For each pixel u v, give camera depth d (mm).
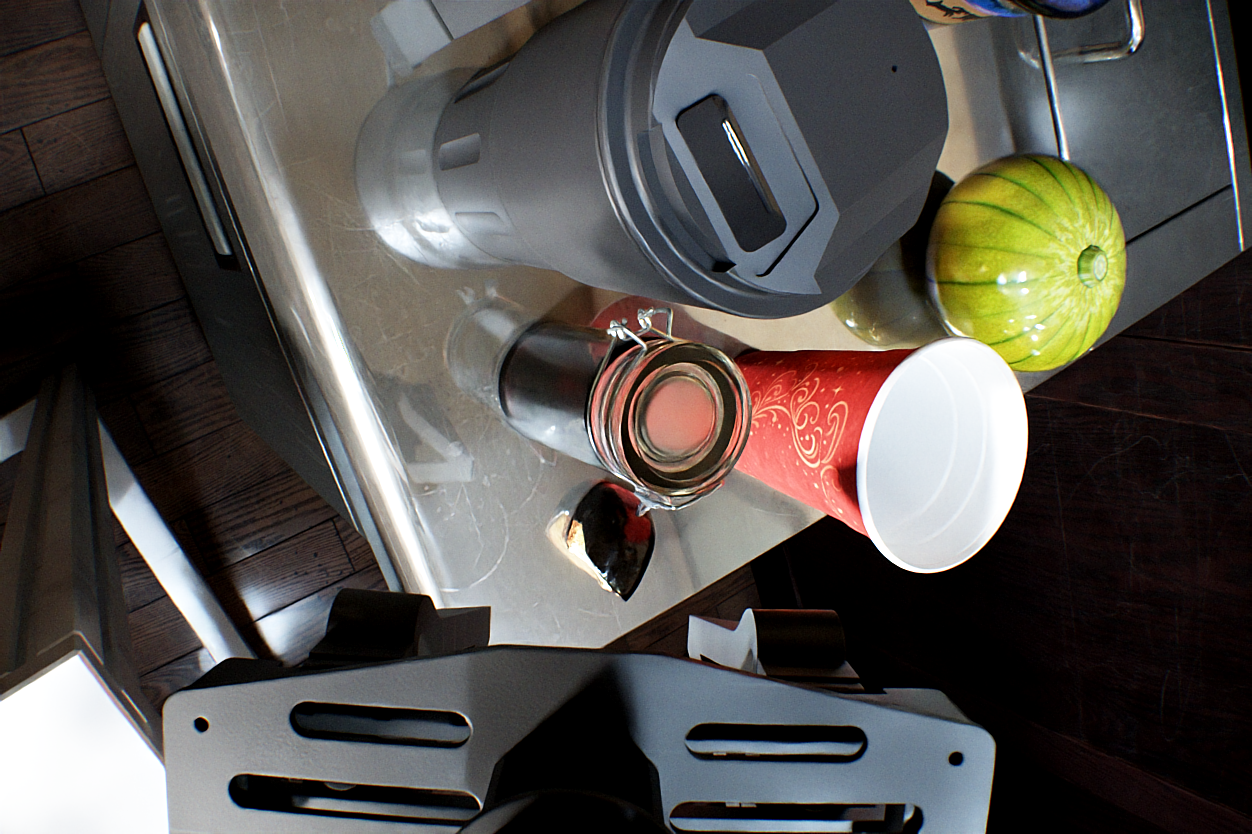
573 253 256
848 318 433
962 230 399
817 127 214
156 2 465
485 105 285
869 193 224
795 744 184
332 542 1148
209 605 950
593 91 211
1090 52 481
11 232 928
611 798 135
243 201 332
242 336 671
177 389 1036
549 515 373
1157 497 797
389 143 322
